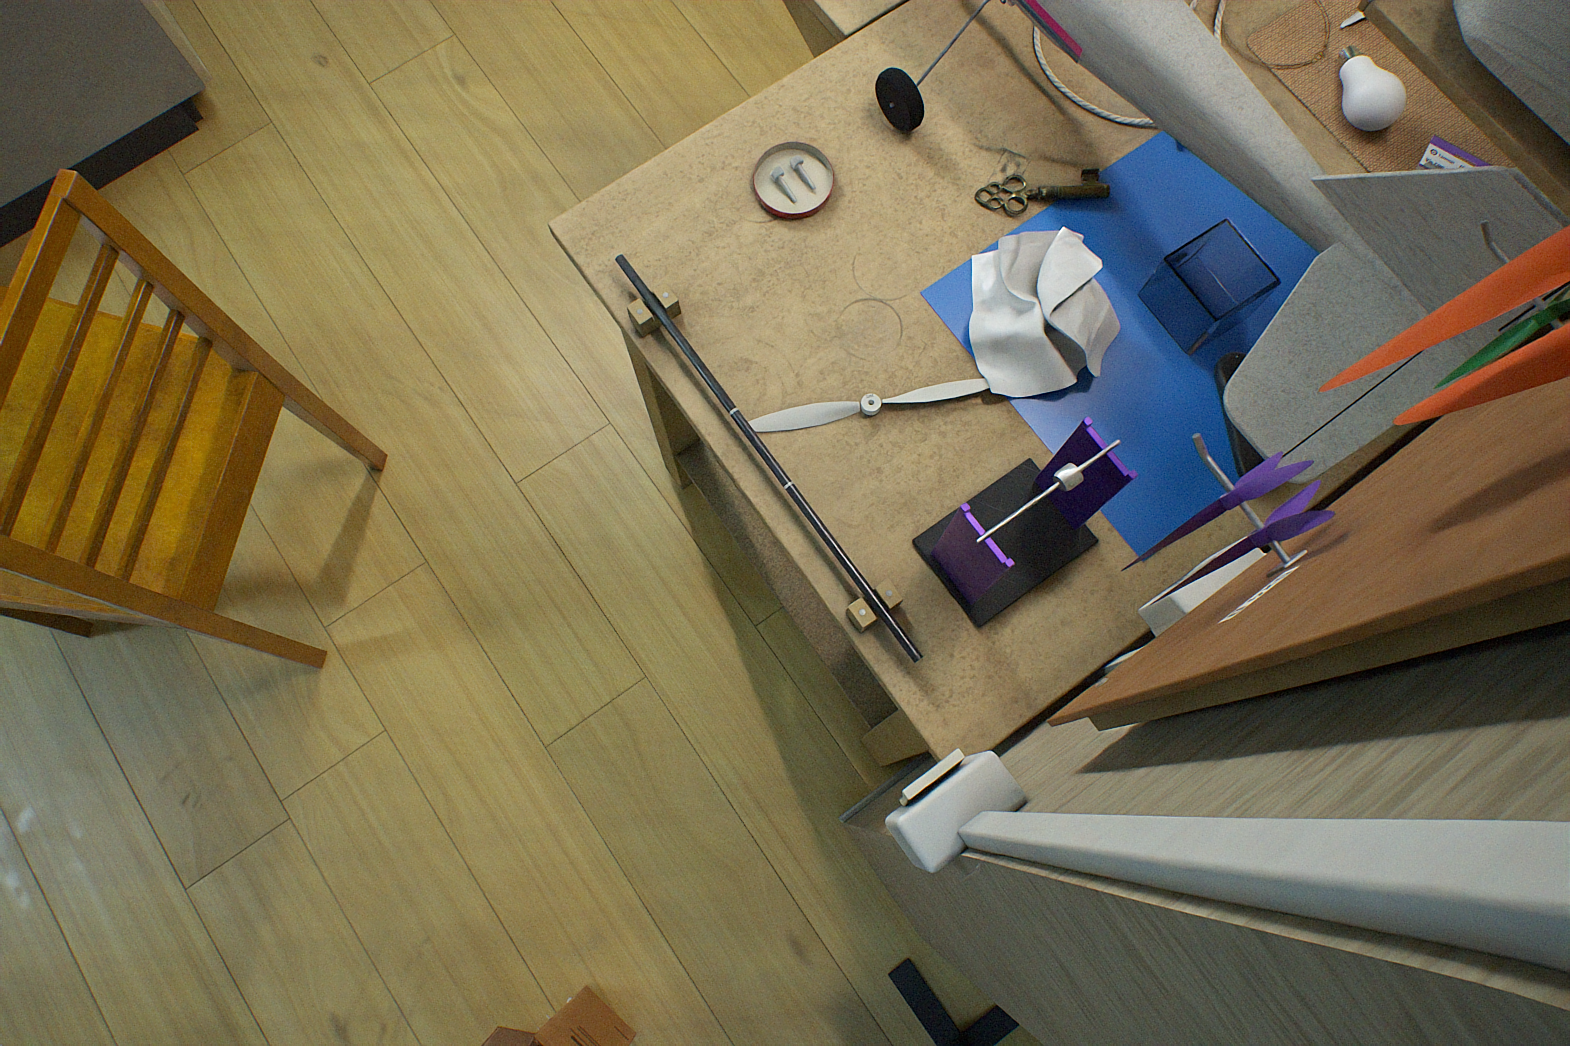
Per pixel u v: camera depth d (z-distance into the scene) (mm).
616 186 1111
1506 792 213
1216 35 1153
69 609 1365
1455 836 181
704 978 1647
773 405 1046
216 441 1421
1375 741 301
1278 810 305
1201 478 1024
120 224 1106
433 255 1978
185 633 1791
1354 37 1157
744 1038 1624
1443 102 1135
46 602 1363
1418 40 664
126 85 1869
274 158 2033
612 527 1838
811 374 1054
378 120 2055
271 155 2035
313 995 1640
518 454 1874
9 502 1038
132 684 1768
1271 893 232
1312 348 847
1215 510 521
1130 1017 449
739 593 1807
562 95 2069
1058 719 587
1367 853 201
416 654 1780
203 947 1658
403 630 1791
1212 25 1164
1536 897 148
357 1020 1630
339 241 1985
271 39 2107
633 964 1652
